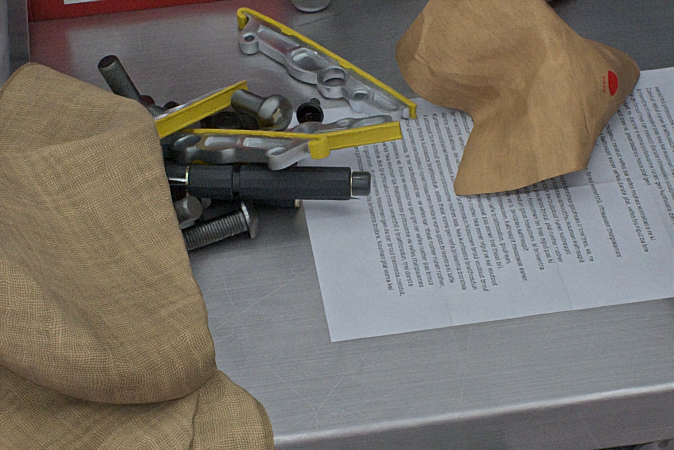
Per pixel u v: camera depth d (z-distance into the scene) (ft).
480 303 2.910
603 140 3.180
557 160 2.993
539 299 2.913
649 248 2.988
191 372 2.691
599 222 3.034
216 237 2.994
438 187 3.106
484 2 3.065
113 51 3.394
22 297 2.567
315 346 2.855
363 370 2.817
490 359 2.826
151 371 2.661
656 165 3.130
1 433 2.734
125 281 2.788
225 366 2.831
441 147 3.178
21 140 3.036
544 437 2.808
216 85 3.316
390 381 2.800
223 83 3.319
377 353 2.841
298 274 2.968
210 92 3.246
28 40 3.247
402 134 3.205
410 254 2.993
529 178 3.015
